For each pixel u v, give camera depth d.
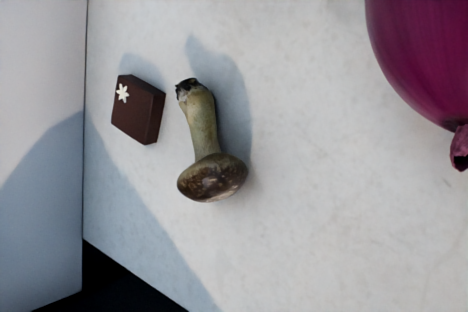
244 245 0.251
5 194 0.292
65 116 0.304
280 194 0.230
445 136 0.176
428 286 0.193
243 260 0.254
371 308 0.212
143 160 0.287
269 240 0.240
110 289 0.388
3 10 0.253
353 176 0.204
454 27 0.099
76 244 0.346
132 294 0.386
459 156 0.121
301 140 0.216
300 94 0.211
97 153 0.315
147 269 0.308
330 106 0.203
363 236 0.207
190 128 0.234
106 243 0.331
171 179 0.275
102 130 0.306
